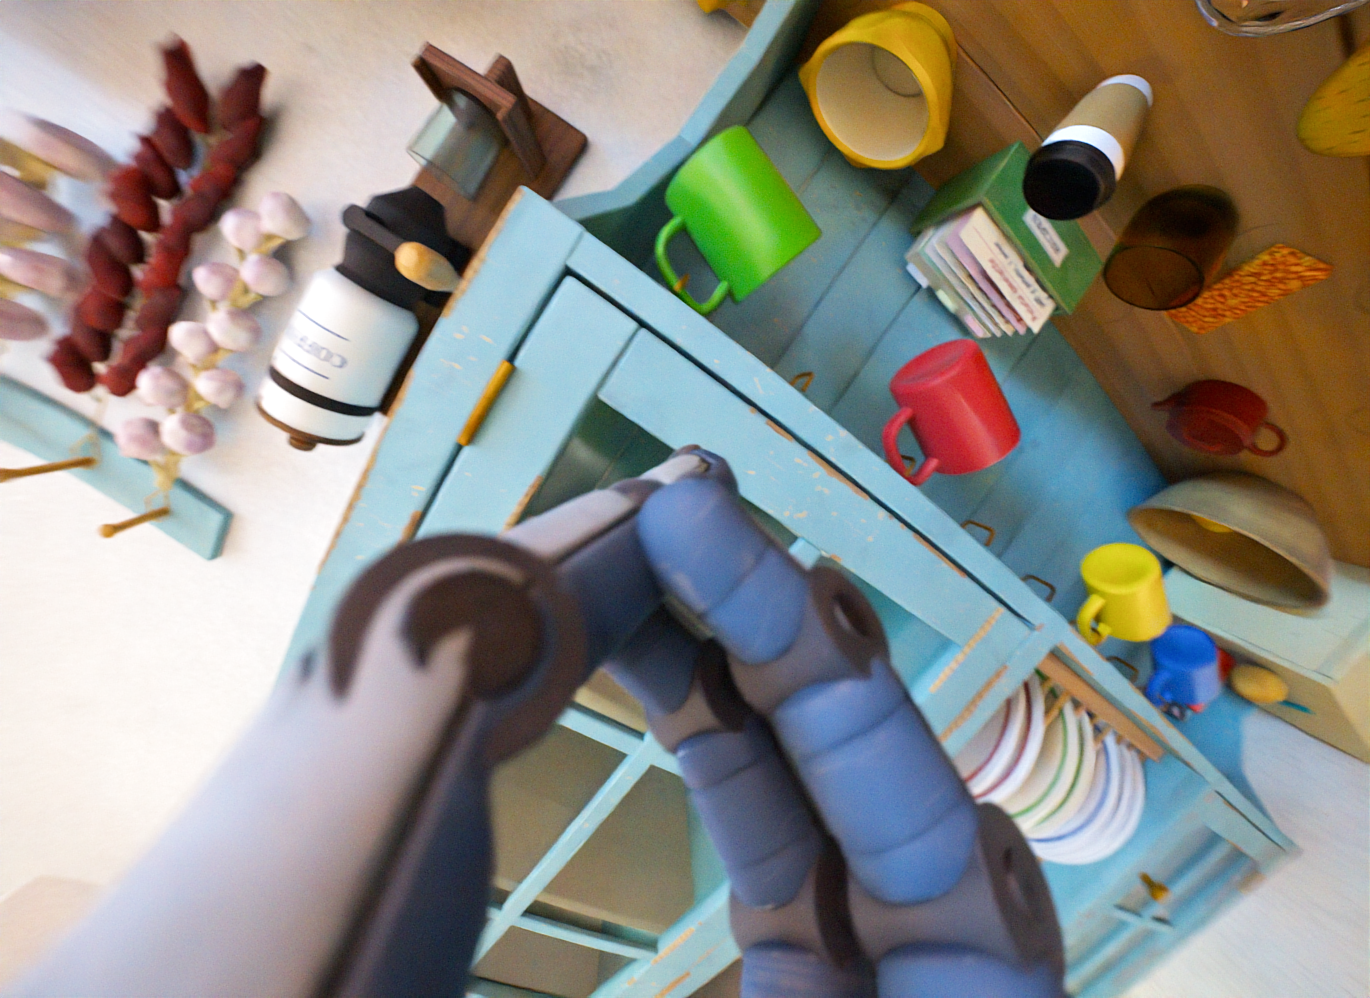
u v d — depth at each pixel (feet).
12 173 0.995
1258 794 1.916
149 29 1.015
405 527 0.689
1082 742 1.337
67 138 0.986
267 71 1.010
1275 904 1.690
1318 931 1.584
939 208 1.278
